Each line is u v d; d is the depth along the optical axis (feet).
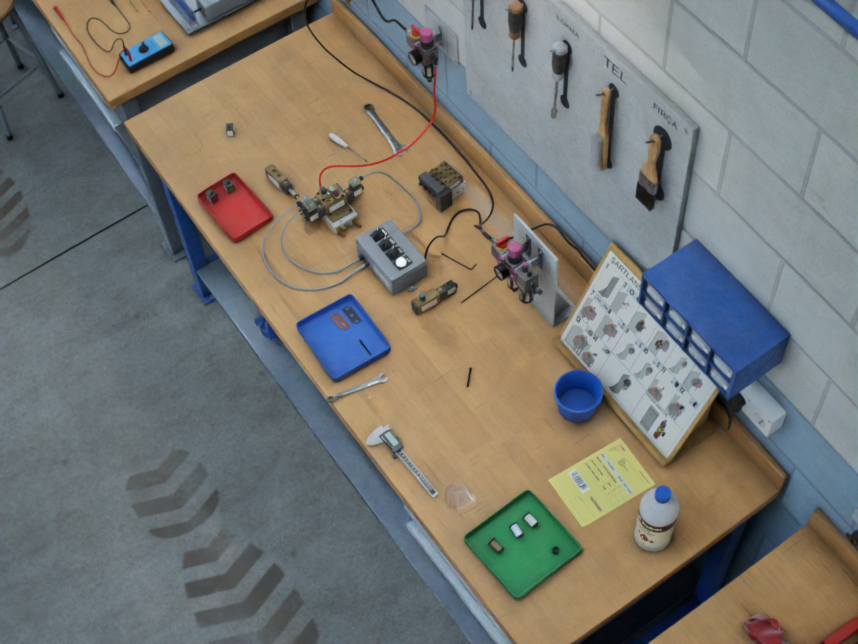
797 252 8.366
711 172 8.788
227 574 13.137
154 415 14.177
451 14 11.034
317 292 11.451
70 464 13.892
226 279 14.419
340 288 11.462
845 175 7.484
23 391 14.414
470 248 11.625
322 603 12.929
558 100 10.052
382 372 10.988
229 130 12.383
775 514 10.621
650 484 10.309
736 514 10.129
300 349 11.147
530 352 11.023
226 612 12.916
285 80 12.822
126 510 13.572
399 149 12.273
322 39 13.101
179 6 13.209
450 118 12.148
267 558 13.217
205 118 12.609
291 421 14.063
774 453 10.091
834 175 7.580
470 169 12.105
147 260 15.304
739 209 8.721
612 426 10.609
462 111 11.936
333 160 12.241
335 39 13.092
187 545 13.330
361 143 12.336
